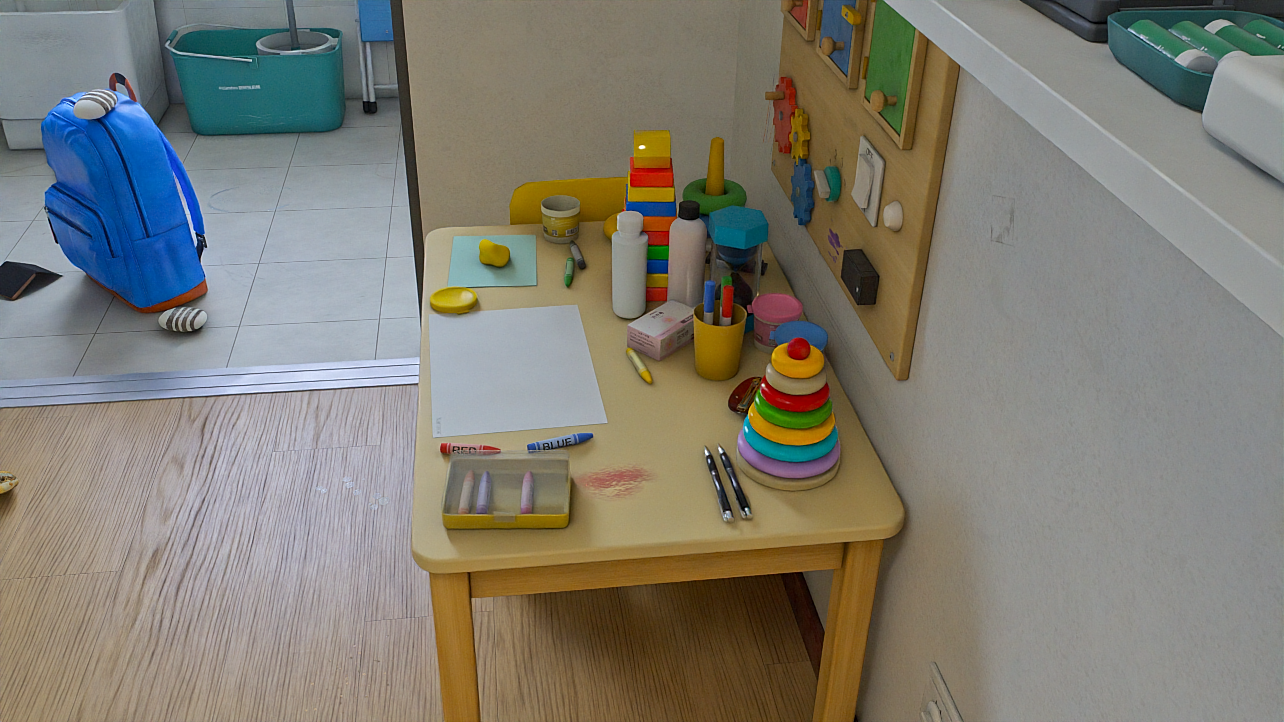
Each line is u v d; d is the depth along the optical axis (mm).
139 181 2421
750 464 1307
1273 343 675
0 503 1995
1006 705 1069
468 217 2119
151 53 3450
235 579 1846
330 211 3030
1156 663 816
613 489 1293
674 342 1535
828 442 1297
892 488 1304
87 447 2136
